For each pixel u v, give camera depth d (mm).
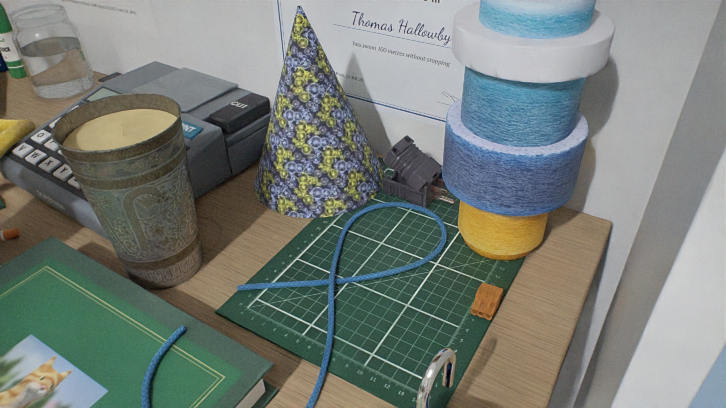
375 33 512
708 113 174
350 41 531
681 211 155
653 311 143
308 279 416
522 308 391
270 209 492
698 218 123
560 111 342
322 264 429
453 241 447
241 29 599
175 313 356
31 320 354
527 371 349
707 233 124
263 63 609
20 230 477
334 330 376
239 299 401
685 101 376
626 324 220
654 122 425
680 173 205
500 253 417
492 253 419
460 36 334
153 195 359
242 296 404
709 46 305
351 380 343
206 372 319
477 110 357
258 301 399
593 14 348
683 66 394
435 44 486
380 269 423
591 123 451
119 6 684
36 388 313
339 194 474
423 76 510
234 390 309
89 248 455
